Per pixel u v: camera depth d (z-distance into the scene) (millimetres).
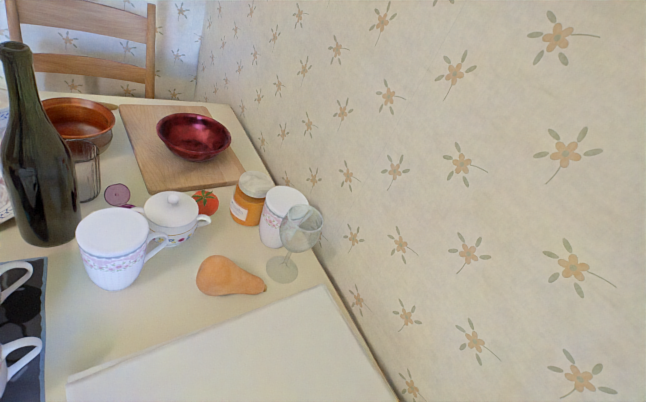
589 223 341
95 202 596
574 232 352
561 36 346
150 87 1146
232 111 1006
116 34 1027
